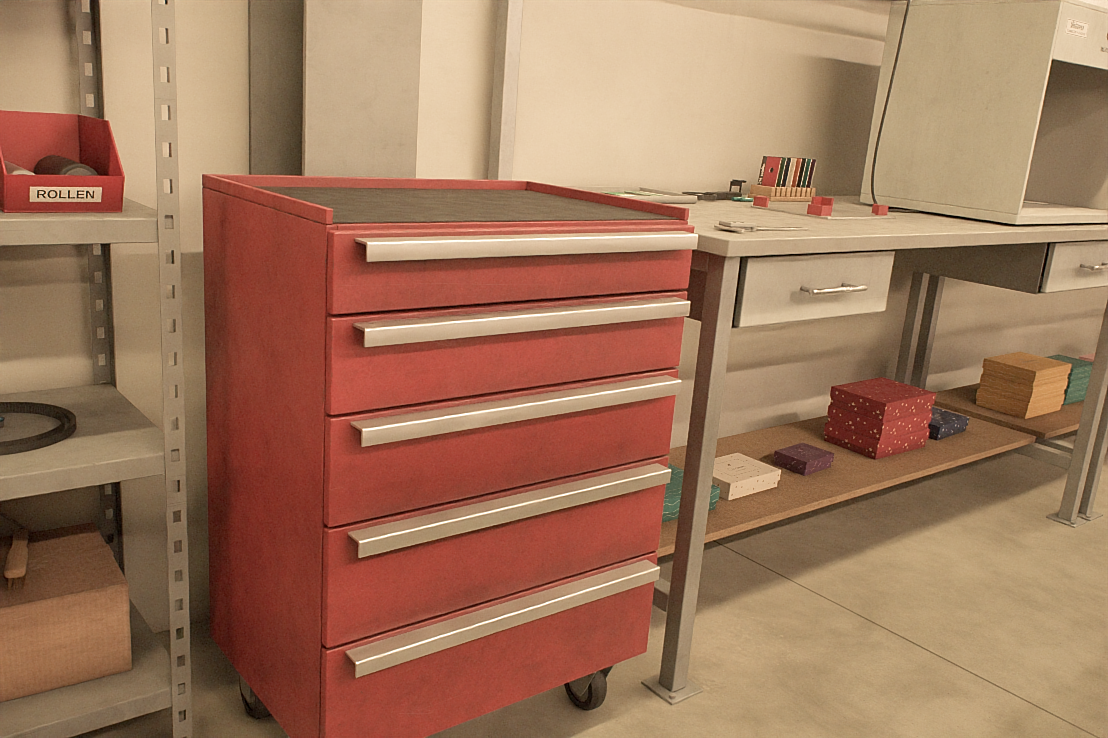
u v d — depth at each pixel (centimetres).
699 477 179.5
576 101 230.3
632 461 163.0
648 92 243.3
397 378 130.1
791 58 272.6
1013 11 227.8
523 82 219.8
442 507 140.4
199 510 197.6
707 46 251.8
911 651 214.6
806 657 208.9
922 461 272.3
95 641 155.4
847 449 277.5
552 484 152.8
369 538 130.1
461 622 146.1
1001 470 338.3
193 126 178.1
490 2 209.5
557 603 155.3
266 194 133.6
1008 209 233.5
